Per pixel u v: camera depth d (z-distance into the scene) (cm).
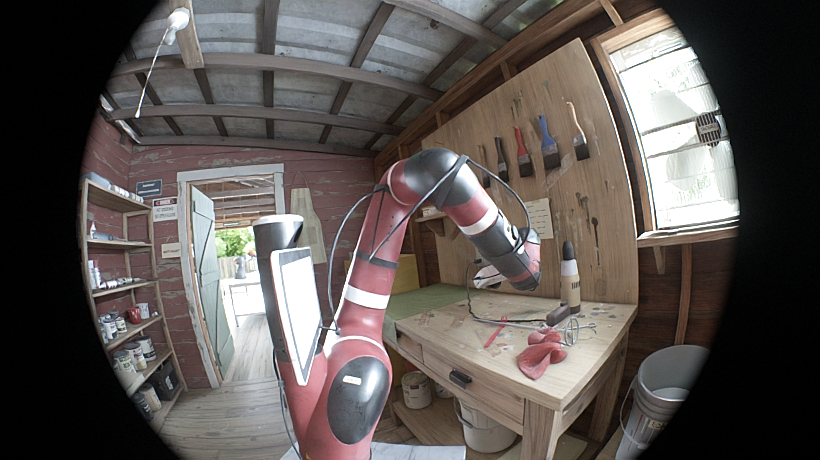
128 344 97.4
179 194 175.0
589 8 61.1
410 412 122.3
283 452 101.8
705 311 41.1
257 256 33.2
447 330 86.4
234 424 119.4
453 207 46.4
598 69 72.7
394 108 190.6
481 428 81.7
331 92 160.1
